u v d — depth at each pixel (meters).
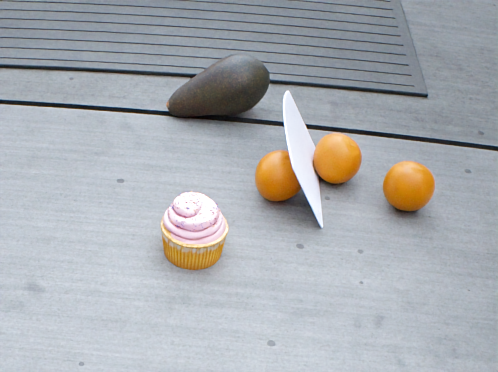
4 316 0.841
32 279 0.873
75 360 0.809
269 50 1.151
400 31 1.205
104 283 0.872
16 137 1.022
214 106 1.026
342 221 0.943
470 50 1.194
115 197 0.956
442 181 0.995
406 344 0.833
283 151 0.932
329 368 0.811
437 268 0.901
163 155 1.006
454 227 0.944
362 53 1.159
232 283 0.877
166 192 0.964
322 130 1.060
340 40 1.179
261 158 1.009
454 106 1.098
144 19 1.196
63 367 0.803
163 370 0.804
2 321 0.837
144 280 0.876
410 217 0.952
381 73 1.129
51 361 0.807
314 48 1.162
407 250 0.917
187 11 1.215
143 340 0.826
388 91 1.105
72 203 0.948
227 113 1.037
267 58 1.137
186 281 0.877
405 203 0.930
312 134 1.043
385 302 0.867
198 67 1.118
